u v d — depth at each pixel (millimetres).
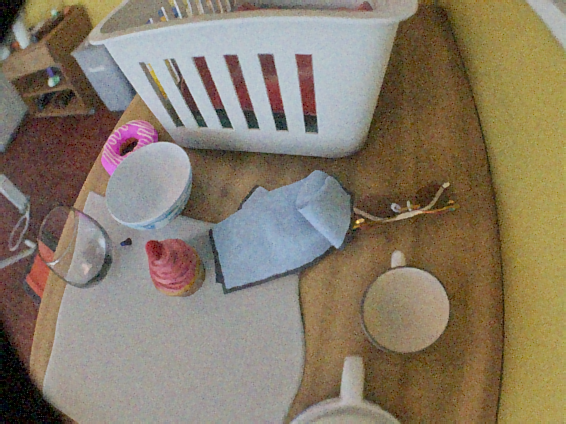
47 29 1231
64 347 263
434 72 520
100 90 1646
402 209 345
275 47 259
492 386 253
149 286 322
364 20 213
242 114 350
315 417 192
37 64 1322
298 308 311
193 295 319
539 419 164
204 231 362
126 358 271
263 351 288
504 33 349
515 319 271
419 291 303
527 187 296
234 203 384
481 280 322
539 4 121
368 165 411
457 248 345
